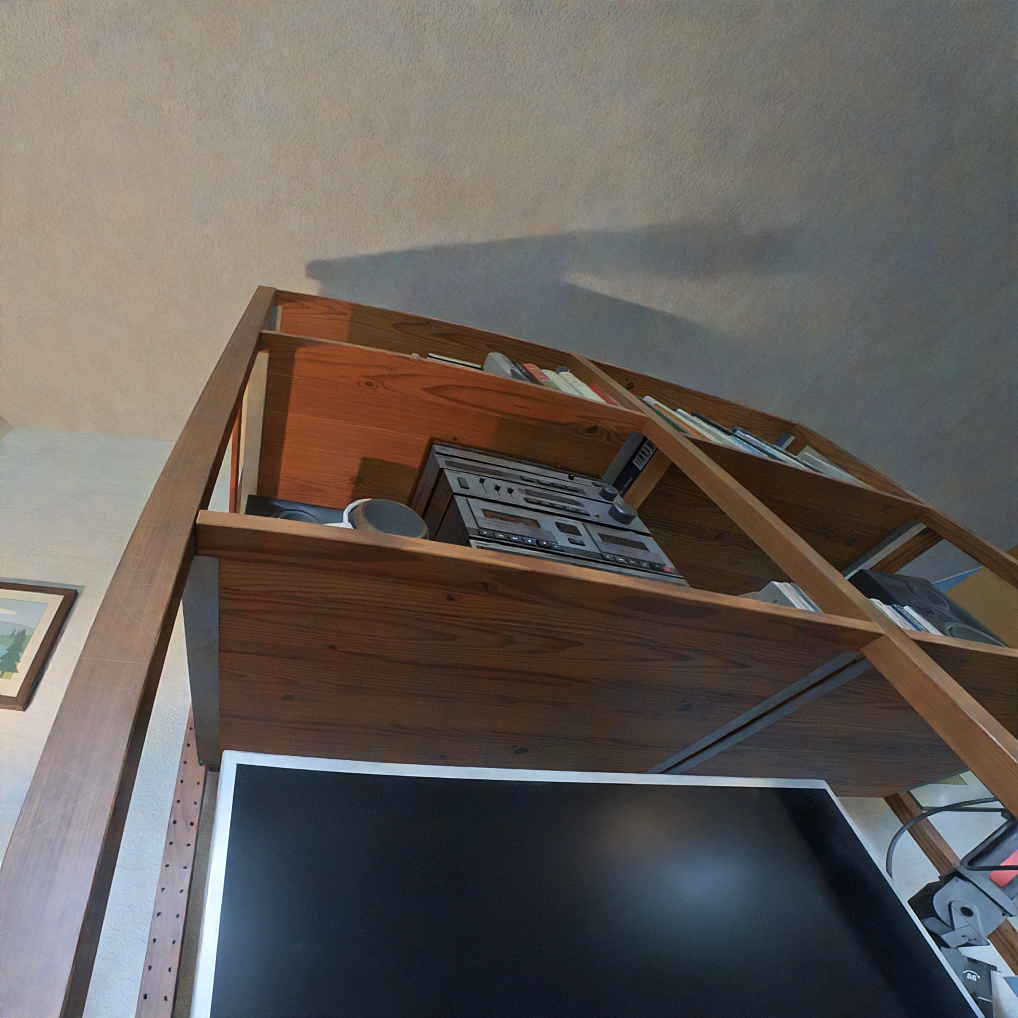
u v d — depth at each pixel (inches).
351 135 37.04
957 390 49.03
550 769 27.97
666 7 28.96
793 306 44.40
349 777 14.99
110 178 39.74
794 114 32.66
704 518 35.64
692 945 12.43
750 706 21.64
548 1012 10.97
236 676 20.30
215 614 17.11
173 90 34.72
